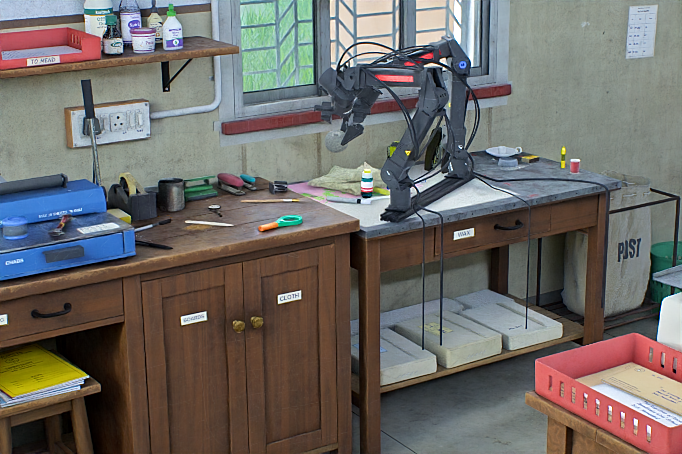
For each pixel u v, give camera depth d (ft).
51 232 10.587
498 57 14.936
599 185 13.558
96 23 11.864
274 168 13.661
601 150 16.200
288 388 12.132
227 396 11.780
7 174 12.091
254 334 11.747
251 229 11.708
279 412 12.142
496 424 13.750
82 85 11.322
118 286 10.884
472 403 14.269
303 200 12.632
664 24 16.271
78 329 10.785
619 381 8.402
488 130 15.127
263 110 13.407
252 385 11.869
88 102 11.335
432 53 13.185
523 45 15.107
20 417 10.959
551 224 13.489
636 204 15.325
